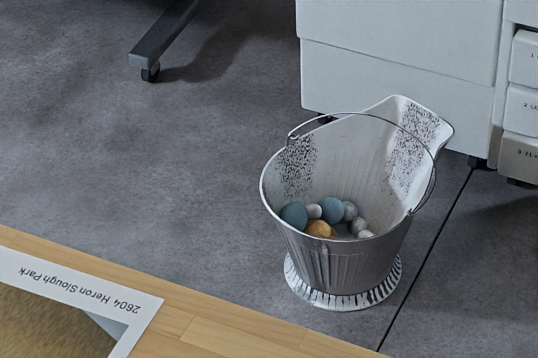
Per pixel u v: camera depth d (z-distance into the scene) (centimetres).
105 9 357.9
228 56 342.0
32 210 304.5
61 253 169.6
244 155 315.4
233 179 309.7
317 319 278.9
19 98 332.7
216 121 324.3
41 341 159.4
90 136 321.8
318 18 291.5
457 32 277.5
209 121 324.4
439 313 279.0
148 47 328.0
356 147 286.7
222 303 162.8
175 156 315.9
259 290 285.1
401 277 286.5
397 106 285.6
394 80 296.6
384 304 281.2
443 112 296.4
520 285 283.8
